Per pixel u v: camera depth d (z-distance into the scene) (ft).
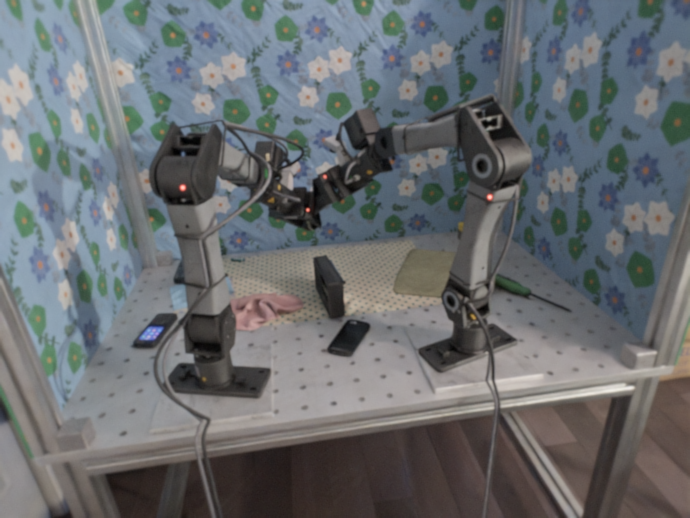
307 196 3.583
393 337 3.181
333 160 4.366
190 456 2.565
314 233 4.649
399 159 4.456
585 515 3.531
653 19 2.659
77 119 3.307
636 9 2.772
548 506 4.663
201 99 3.978
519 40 4.034
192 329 2.584
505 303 3.514
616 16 2.934
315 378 2.829
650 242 2.848
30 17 2.813
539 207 4.043
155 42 3.752
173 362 2.986
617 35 2.941
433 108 4.299
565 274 3.765
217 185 4.306
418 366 2.884
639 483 4.853
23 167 2.553
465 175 4.625
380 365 2.912
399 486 4.949
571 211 3.598
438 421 2.731
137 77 3.838
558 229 3.795
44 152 2.796
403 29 3.980
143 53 3.772
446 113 2.717
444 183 4.628
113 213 3.793
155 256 4.383
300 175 4.380
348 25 3.905
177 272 4.169
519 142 2.327
